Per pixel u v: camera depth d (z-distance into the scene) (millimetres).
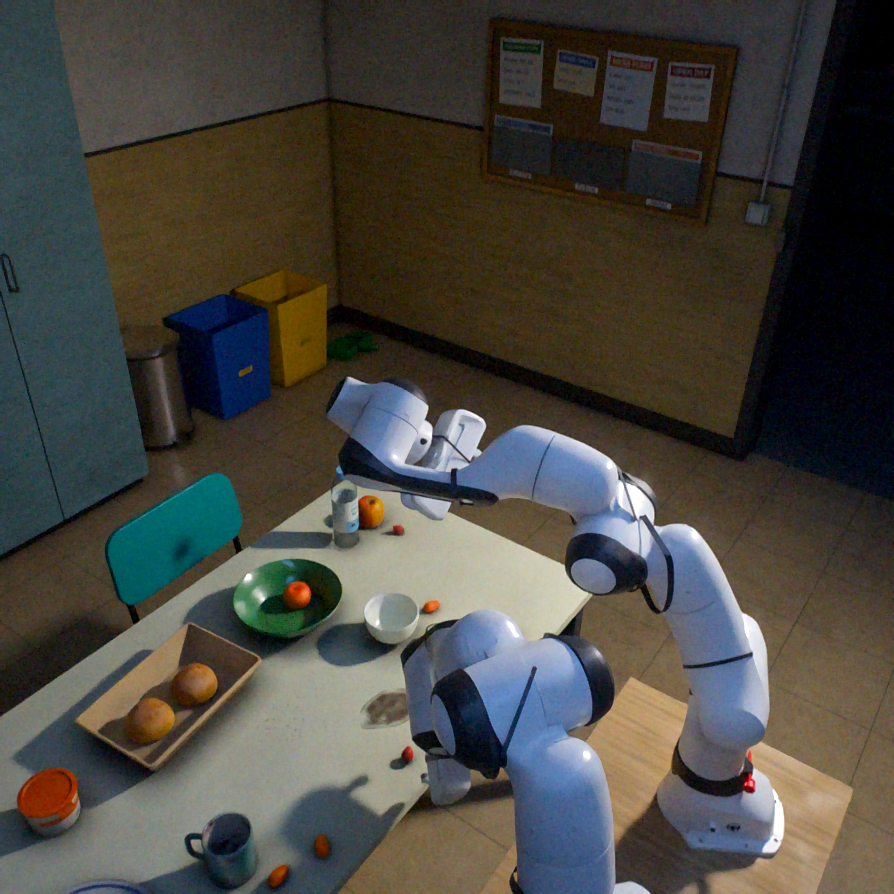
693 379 3832
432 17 3814
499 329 4355
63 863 1449
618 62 3402
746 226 3401
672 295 3716
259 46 3902
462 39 3774
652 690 1813
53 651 2837
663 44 3265
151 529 2093
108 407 3304
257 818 1526
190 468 3729
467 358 4565
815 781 1637
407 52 3967
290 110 4177
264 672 1807
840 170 6565
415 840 2307
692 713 1470
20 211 2768
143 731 1627
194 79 3684
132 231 3684
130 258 3721
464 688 950
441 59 3879
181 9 3524
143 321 3887
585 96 3543
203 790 1571
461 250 4279
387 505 2299
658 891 1451
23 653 2827
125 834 1495
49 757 1622
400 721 1709
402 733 1685
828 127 3121
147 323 3909
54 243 2899
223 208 4043
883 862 2284
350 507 2085
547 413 4184
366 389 1382
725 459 3881
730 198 3390
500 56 3687
